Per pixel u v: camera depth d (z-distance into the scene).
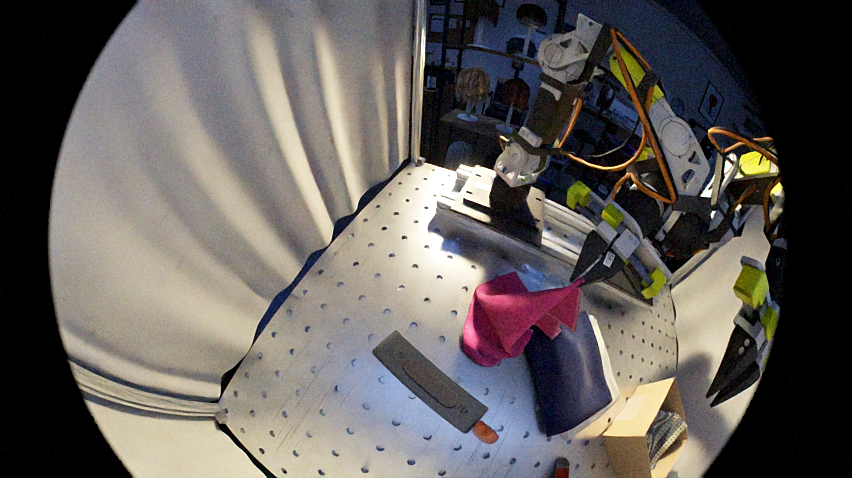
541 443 0.192
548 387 0.238
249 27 0.089
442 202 0.447
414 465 0.187
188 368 0.152
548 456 0.173
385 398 0.254
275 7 0.100
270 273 0.302
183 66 0.059
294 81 0.203
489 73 2.431
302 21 0.140
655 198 0.121
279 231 0.298
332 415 0.228
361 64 0.281
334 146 0.328
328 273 0.378
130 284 0.067
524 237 0.389
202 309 0.179
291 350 0.288
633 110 1.519
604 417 0.192
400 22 0.282
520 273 0.391
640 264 0.144
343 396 0.249
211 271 0.193
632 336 0.290
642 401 0.155
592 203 0.185
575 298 0.197
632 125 1.558
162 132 0.075
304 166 0.295
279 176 0.251
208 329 0.185
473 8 0.621
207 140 0.133
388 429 0.223
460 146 1.427
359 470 0.174
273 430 0.190
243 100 0.148
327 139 0.309
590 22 0.093
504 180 0.388
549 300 0.204
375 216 0.469
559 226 0.475
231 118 0.150
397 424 0.237
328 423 0.219
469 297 0.360
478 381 0.272
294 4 0.113
